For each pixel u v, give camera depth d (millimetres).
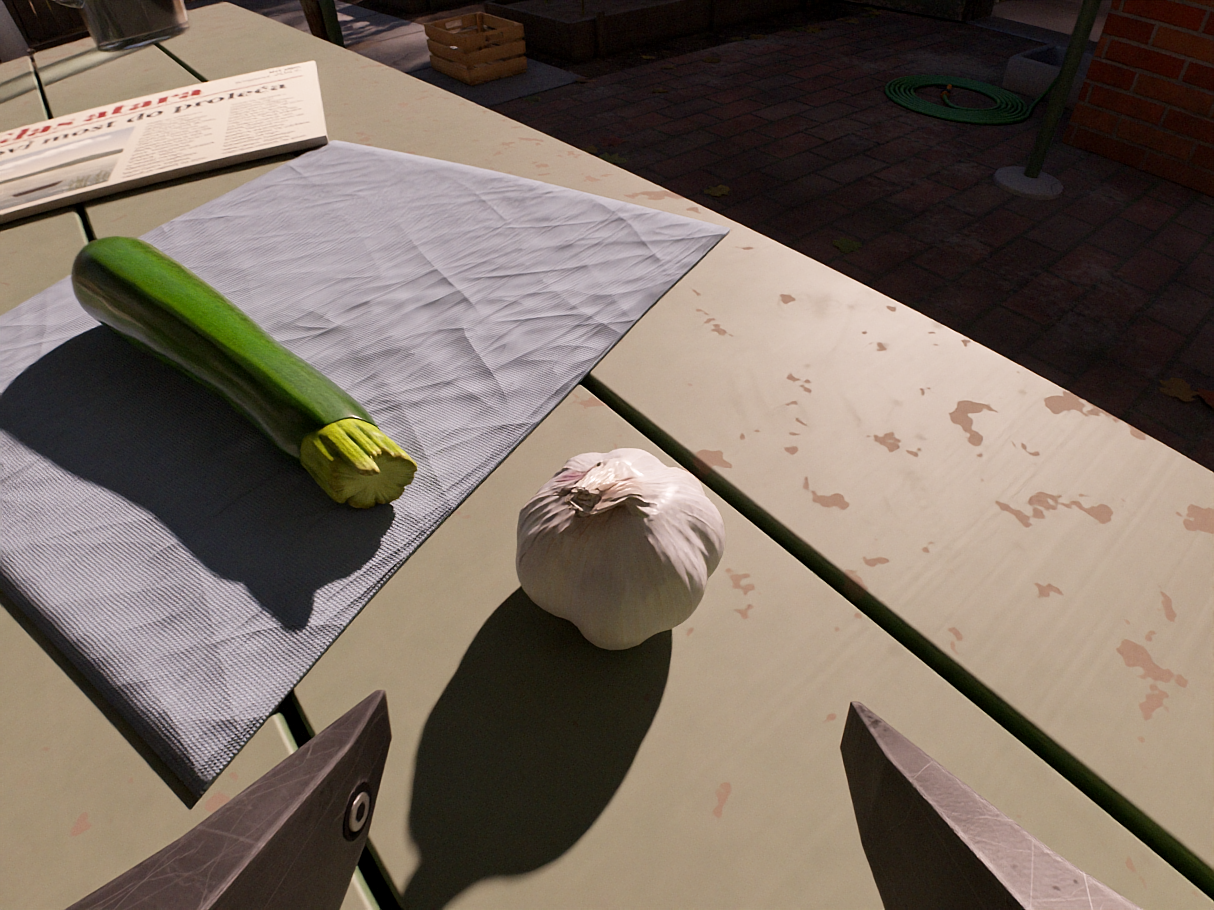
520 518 163
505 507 202
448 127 431
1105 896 65
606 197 347
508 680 163
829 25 3508
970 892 73
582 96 2703
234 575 185
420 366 248
